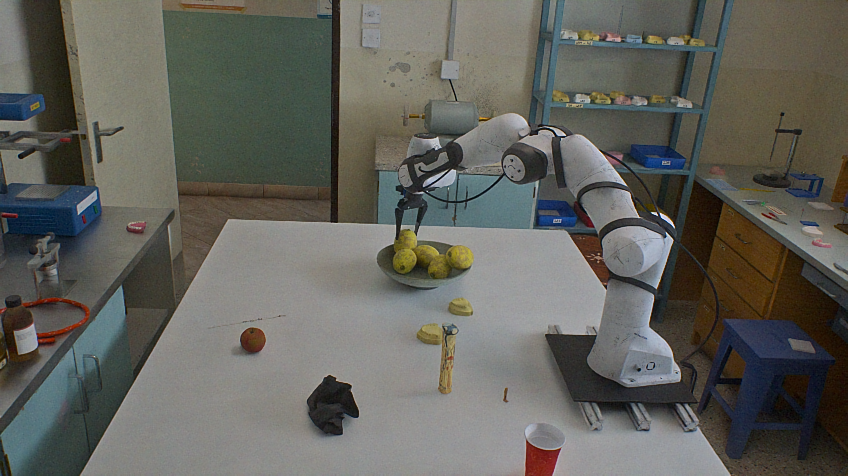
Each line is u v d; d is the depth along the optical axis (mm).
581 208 1608
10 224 2030
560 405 1588
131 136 2911
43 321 1595
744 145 3559
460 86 3374
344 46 3275
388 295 2053
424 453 1408
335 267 2215
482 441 1453
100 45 2588
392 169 2971
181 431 1429
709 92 3124
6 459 1293
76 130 2589
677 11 3280
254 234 2432
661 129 3505
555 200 3582
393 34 3263
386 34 3262
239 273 2135
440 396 1594
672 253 3437
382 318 1921
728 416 2868
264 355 1713
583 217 3432
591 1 3245
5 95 2133
